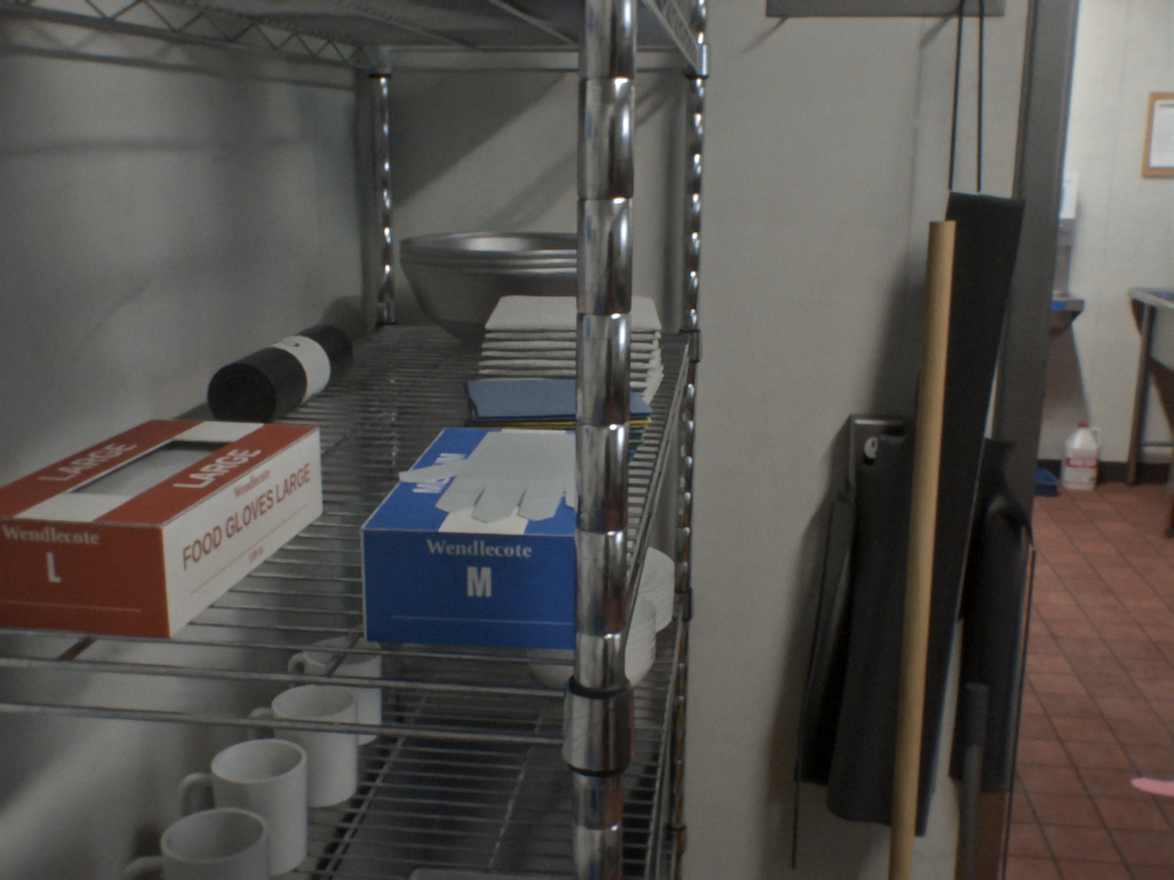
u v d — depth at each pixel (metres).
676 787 1.928
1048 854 2.922
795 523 1.866
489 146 1.794
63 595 0.700
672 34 1.049
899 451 1.703
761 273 1.790
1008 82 1.695
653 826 1.238
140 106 1.142
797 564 1.880
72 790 1.065
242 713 1.439
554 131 1.779
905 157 1.732
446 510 0.708
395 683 0.651
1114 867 2.872
